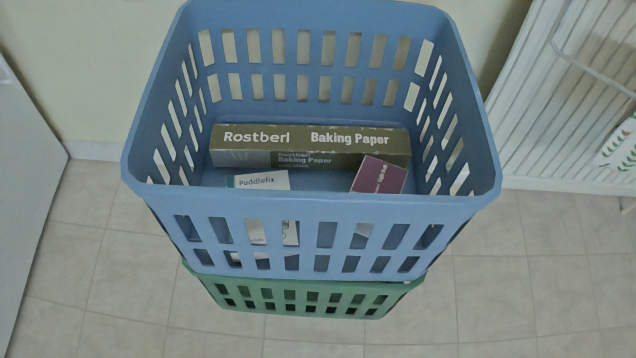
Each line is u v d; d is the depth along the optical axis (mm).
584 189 811
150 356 715
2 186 647
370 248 455
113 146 900
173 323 756
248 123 708
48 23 593
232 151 615
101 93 760
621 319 766
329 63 678
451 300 805
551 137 674
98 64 689
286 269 533
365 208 356
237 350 737
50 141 816
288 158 631
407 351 746
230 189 347
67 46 645
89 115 823
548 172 763
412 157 682
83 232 849
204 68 605
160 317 761
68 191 904
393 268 515
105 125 853
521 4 529
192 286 802
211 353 730
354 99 678
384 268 524
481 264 850
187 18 507
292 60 606
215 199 348
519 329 767
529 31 483
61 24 598
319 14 531
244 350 738
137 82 732
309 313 747
